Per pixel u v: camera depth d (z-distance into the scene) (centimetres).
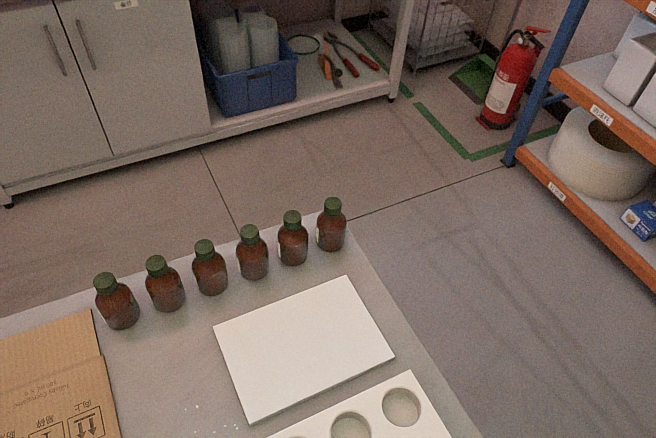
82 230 188.1
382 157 220.9
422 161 220.3
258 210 198.2
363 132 231.1
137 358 73.9
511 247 191.8
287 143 224.0
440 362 160.7
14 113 167.2
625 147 201.3
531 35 203.0
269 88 212.7
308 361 73.7
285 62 205.4
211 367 73.5
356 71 236.1
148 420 68.4
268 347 74.9
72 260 179.4
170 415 68.9
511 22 234.6
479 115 242.8
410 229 195.3
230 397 70.9
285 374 72.3
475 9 271.5
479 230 196.6
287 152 220.3
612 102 170.0
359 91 231.7
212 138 212.5
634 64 161.7
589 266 187.7
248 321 77.5
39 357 72.6
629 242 180.4
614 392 156.9
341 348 75.3
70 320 76.6
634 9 193.6
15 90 162.0
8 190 187.4
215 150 219.1
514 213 203.1
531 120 201.0
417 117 239.8
